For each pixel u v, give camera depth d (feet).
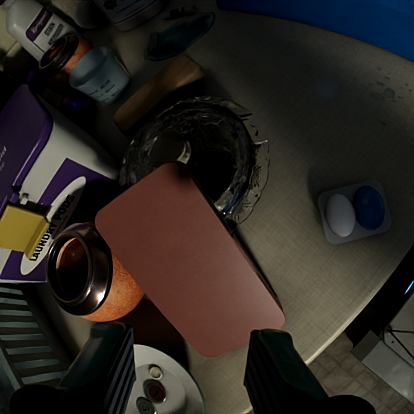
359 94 0.781
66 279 0.724
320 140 0.795
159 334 0.823
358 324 3.099
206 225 0.617
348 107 0.785
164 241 0.632
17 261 0.790
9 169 0.649
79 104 1.092
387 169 0.704
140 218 0.623
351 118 0.775
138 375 0.783
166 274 0.652
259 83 0.914
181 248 0.634
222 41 1.023
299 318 0.699
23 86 0.761
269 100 0.885
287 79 0.881
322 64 0.849
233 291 0.653
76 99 1.082
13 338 1.059
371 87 0.770
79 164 0.786
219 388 0.717
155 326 0.834
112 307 0.681
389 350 2.452
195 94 0.994
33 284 1.078
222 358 0.740
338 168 0.758
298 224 0.763
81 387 0.168
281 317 0.665
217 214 0.630
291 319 0.706
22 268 0.826
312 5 0.792
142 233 0.631
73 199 0.851
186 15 1.151
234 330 0.681
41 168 0.684
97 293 0.639
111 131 1.100
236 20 1.032
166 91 0.890
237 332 0.682
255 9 0.971
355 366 2.950
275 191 0.808
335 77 0.822
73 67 1.055
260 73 0.922
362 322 3.087
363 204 0.655
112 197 1.011
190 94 1.002
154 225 0.625
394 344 2.293
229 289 0.652
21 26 0.942
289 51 0.906
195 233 0.623
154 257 0.644
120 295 0.684
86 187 0.867
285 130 0.841
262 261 0.774
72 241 0.746
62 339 0.954
